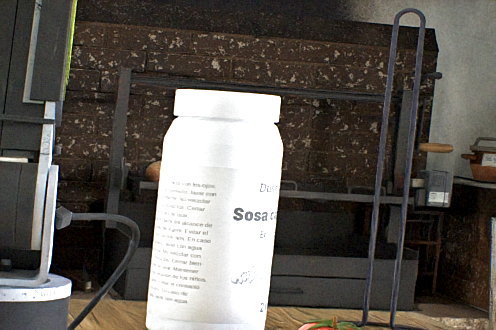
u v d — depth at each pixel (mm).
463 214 3501
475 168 3713
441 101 3844
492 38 3865
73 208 3573
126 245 3070
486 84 3871
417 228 3732
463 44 3847
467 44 3849
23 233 689
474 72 3860
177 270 1066
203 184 1057
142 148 3603
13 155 734
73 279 3207
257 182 1066
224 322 1063
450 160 3865
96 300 852
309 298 3131
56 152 747
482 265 3349
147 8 3624
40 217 686
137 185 3091
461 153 3871
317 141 3709
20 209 684
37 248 704
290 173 3699
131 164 3599
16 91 721
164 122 3611
